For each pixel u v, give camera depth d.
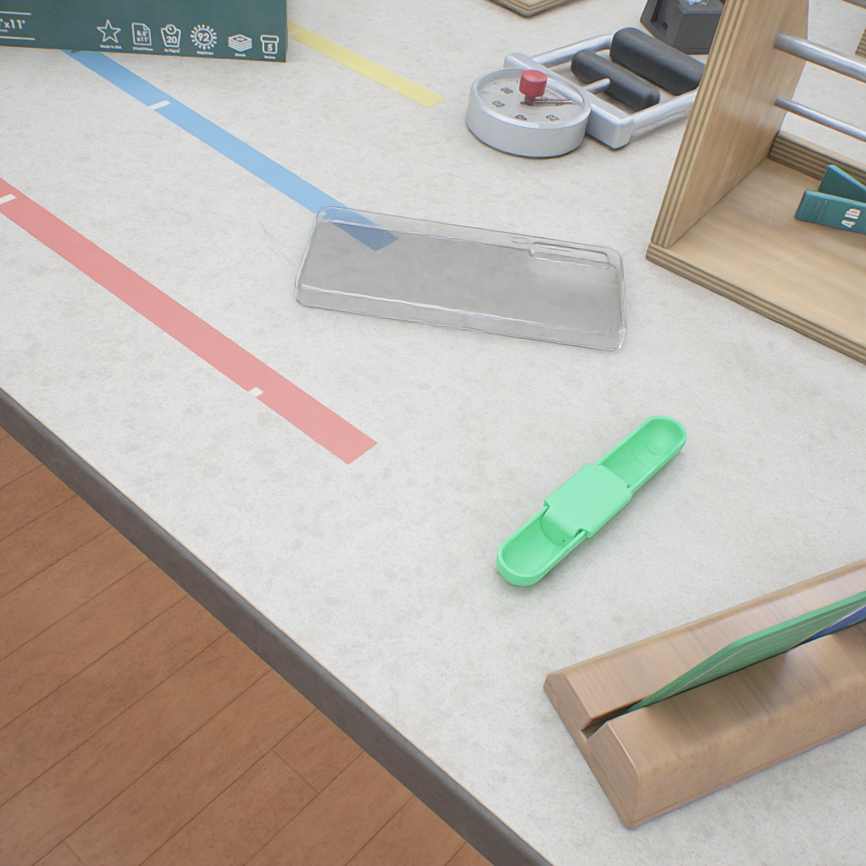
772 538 0.443
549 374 0.502
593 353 0.517
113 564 1.300
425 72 0.711
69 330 0.485
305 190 0.590
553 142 0.638
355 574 0.405
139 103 0.637
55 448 0.439
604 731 0.340
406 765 0.363
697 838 0.344
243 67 0.686
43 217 0.544
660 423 0.473
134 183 0.576
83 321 0.490
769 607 0.389
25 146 0.589
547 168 0.639
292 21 0.743
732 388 0.511
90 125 0.613
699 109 0.513
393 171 0.616
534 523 0.420
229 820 1.089
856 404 0.513
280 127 0.637
